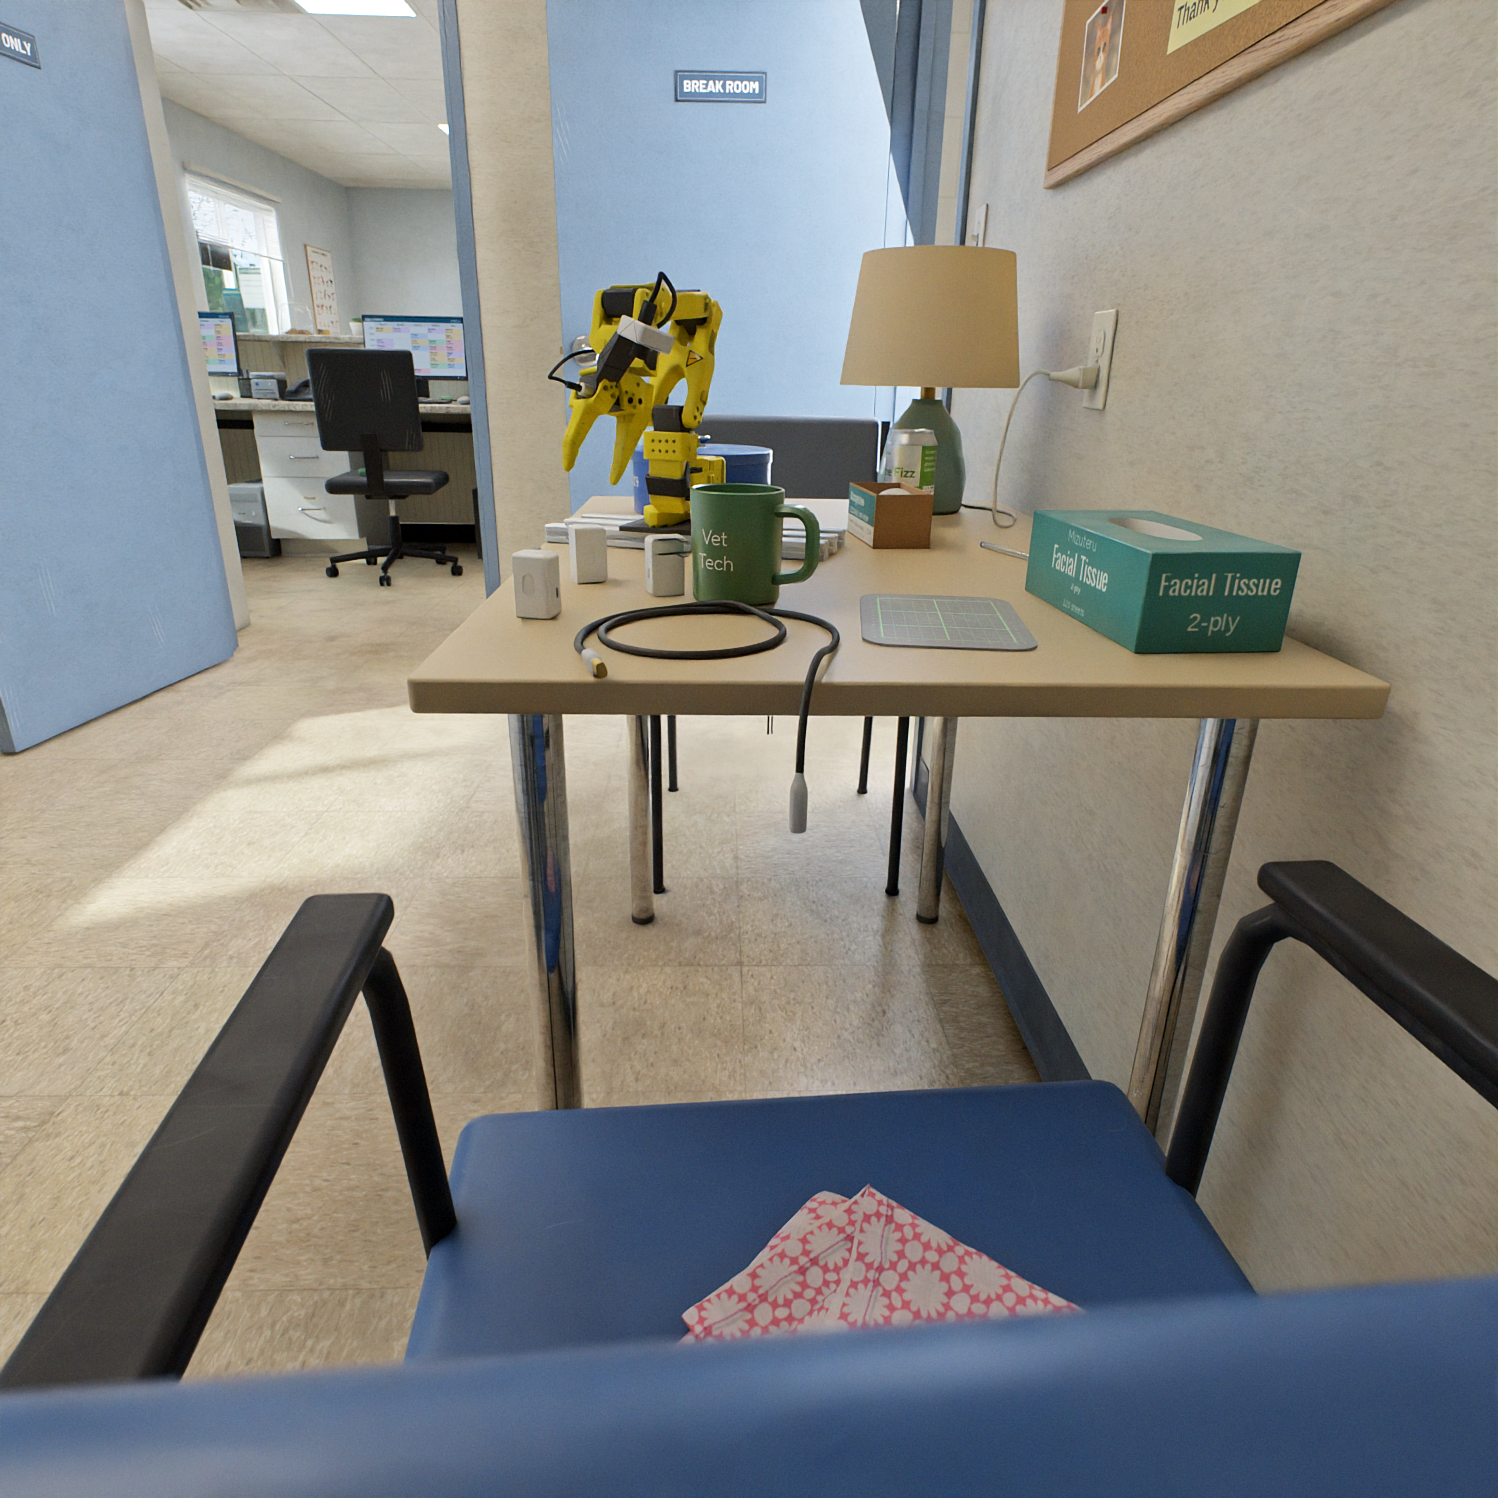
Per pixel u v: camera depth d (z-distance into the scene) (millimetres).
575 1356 89
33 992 1530
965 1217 581
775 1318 504
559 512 3159
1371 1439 80
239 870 1909
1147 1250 561
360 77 6266
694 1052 1422
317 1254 1088
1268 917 538
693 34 2518
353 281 10364
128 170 2688
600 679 636
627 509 1416
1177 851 773
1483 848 604
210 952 1642
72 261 2517
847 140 2602
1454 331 630
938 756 1650
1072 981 1300
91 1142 1238
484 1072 1374
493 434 3067
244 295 10482
